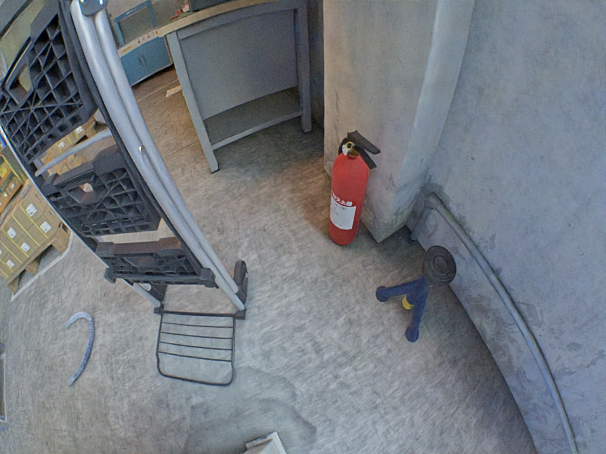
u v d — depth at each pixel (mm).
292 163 1268
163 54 2649
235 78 1032
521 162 378
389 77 537
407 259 888
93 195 333
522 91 307
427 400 566
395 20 421
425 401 566
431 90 464
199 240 503
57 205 325
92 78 178
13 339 522
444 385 582
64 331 691
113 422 499
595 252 179
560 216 286
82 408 486
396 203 771
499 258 523
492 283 533
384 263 889
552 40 168
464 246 671
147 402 585
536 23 187
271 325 781
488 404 486
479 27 339
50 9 77
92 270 926
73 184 290
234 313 783
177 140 1552
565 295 278
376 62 556
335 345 726
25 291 786
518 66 289
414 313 690
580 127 178
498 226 507
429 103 493
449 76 457
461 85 481
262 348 733
